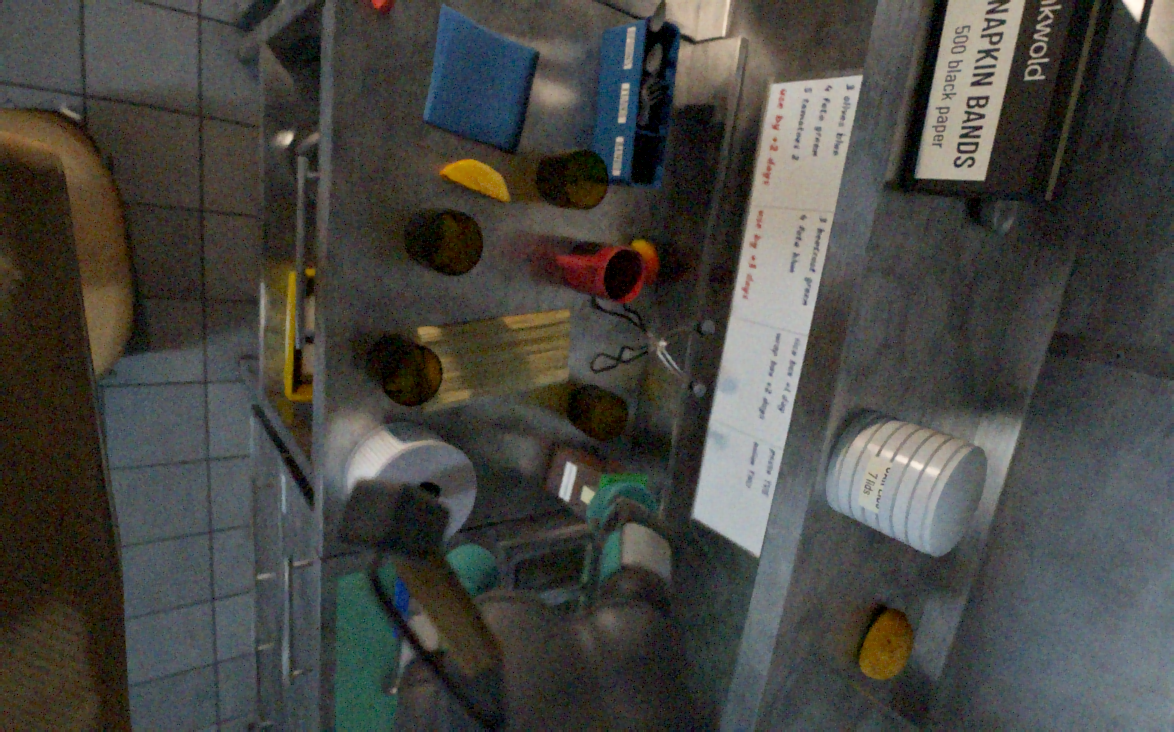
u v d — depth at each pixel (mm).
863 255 436
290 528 1105
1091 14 361
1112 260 585
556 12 812
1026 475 653
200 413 1479
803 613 530
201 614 1608
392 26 695
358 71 687
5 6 1080
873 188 427
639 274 917
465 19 735
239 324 1479
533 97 826
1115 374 588
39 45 1130
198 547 1559
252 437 1377
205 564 1580
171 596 1550
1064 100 369
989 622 688
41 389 285
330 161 696
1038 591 648
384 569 885
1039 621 649
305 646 1064
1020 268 626
